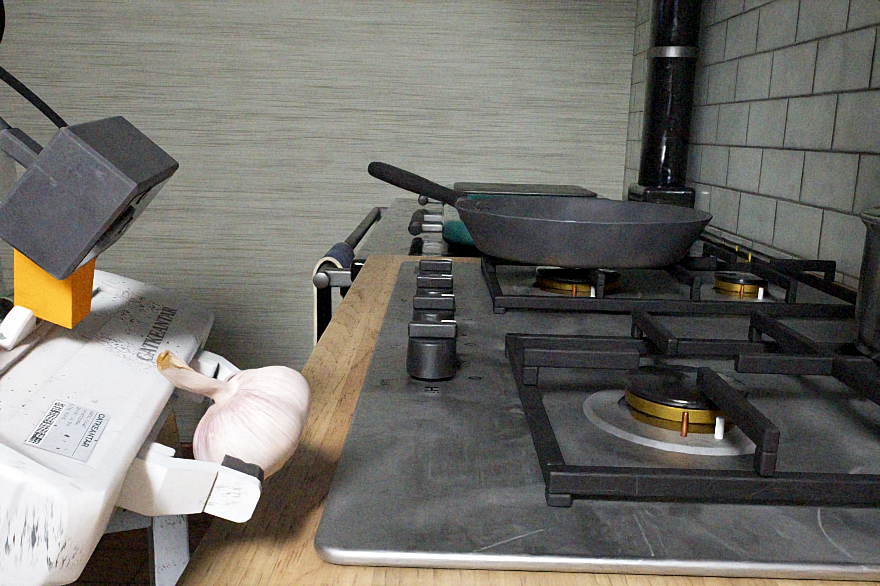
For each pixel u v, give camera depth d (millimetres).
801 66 1159
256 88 2232
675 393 470
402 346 641
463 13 2187
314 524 367
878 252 478
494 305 764
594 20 2188
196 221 2309
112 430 272
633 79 2185
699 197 1599
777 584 328
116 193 273
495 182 2279
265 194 2291
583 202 1005
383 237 1414
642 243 760
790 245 1178
